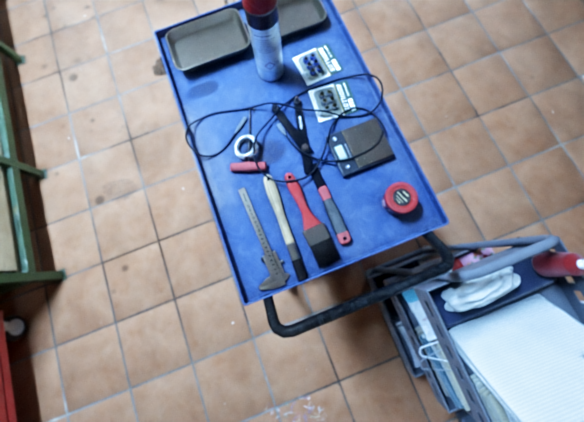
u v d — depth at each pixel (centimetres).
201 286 133.4
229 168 63.0
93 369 127.5
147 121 154.3
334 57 67.8
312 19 70.7
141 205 143.7
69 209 145.1
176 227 140.3
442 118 146.5
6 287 119.6
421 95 150.0
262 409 120.8
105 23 170.5
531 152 140.2
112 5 173.4
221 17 69.7
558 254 60.6
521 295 66.2
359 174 61.2
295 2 72.1
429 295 63.1
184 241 138.5
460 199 136.7
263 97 66.6
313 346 125.3
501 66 151.6
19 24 173.5
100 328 131.5
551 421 47.1
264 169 60.9
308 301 129.8
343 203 60.0
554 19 156.4
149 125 153.7
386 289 49.4
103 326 131.5
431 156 142.3
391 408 118.5
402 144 61.9
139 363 127.1
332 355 124.1
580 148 139.5
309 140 63.6
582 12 156.6
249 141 63.3
